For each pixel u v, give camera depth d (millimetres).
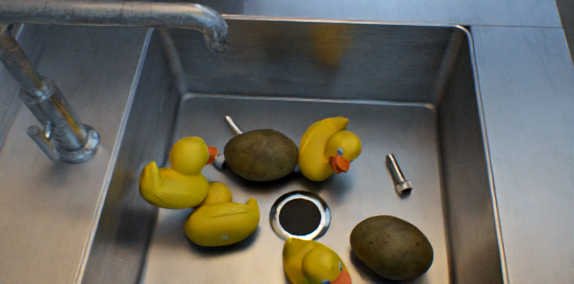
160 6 367
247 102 782
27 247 495
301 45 683
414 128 751
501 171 526
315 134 684
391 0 658
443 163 712
